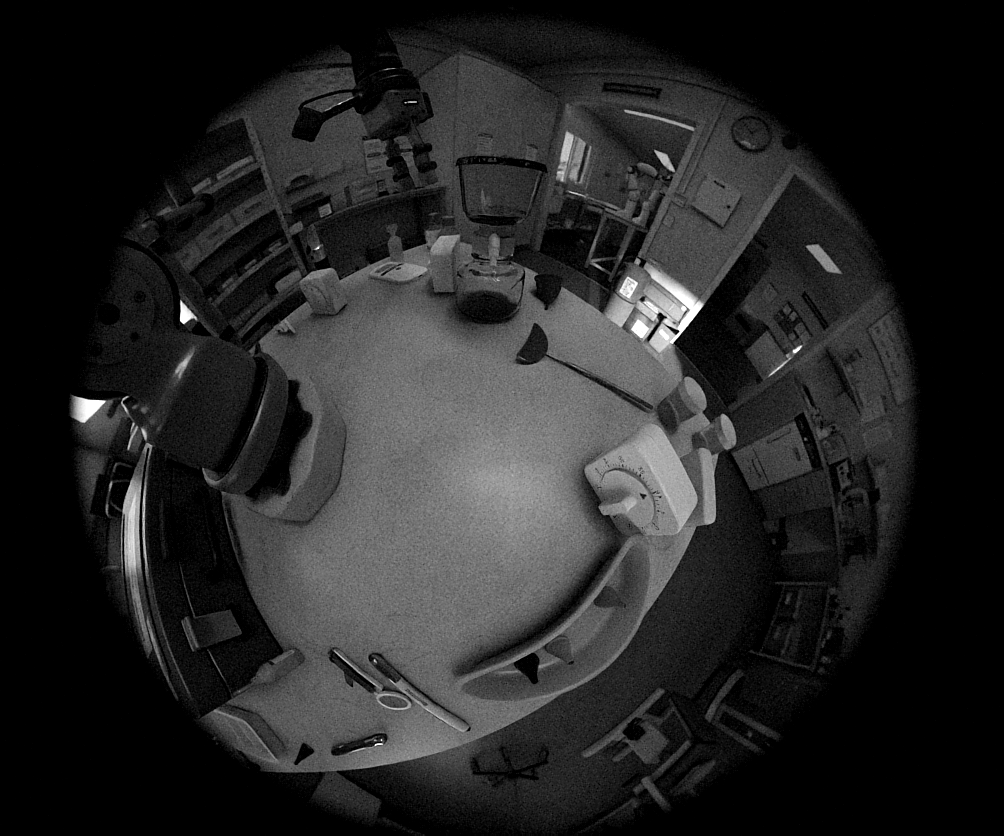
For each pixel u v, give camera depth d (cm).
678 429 21.9
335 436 15.9
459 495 17.1
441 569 14.5
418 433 18.9
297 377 15.0
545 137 59.7
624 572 14.4
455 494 17.1
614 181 177.5
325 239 91.3
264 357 9.5
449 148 55.9
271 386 8.8
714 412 133.1
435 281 25.1
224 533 9.2
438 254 21.1
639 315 138.0
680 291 119.4
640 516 12.9
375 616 11.6
